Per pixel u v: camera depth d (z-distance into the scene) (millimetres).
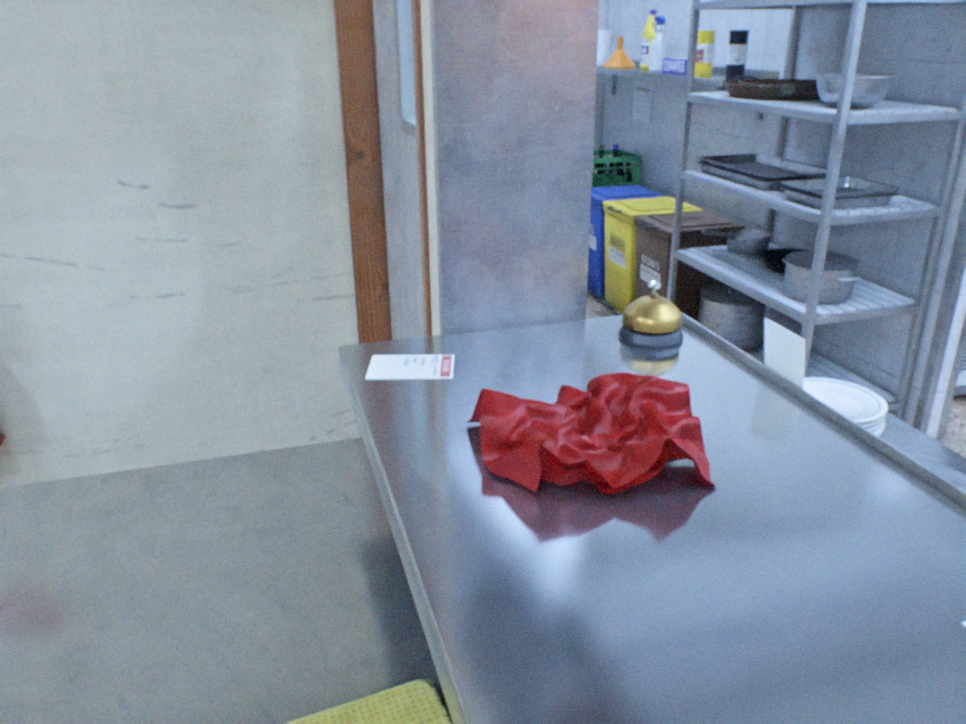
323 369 2223
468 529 673
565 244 1106
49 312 1963
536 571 620
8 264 1897
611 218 4227
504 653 539
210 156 1936
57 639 787
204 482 1058
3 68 1750
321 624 805
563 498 716
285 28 1880
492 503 709
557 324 1136
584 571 620
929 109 2615
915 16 2793
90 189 1888
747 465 768
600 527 674
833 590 597
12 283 1915
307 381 2223
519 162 1044
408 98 1643
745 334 3453
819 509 698
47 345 1990
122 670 748
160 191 1933
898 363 3057
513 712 492
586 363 1004
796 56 3410
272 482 1057
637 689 509
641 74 4159
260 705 709
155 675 742
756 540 656
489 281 1094
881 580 608
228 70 1878
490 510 699
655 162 4697
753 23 3665
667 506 703
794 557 635
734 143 3916
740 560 632
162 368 2094
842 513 692
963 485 1070
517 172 1048
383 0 1708
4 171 1823
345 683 732
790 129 3502
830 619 568
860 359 3251
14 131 1800
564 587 602
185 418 2162
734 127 3900
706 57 3722
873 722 484
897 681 514
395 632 794
